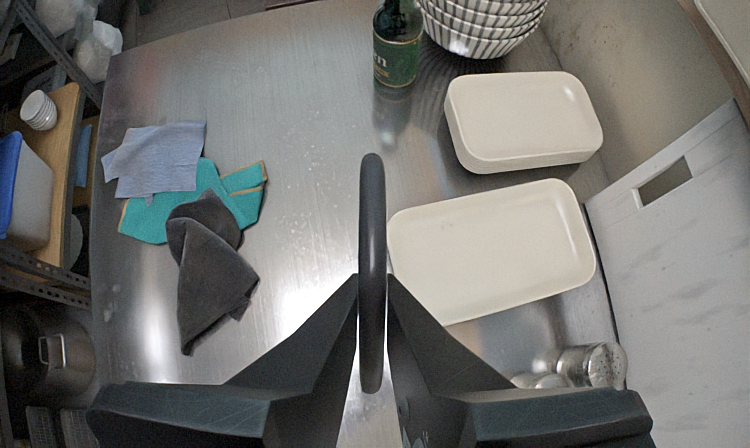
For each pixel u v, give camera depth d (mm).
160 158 540
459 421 53
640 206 422
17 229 860
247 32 621
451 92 511
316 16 626
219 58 607
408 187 533
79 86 1192
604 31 465
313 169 544
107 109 589
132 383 50
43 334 856
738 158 272
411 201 527
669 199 371
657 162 382
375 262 113
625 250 447
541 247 496
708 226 319
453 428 56
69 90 1187
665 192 421
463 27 484
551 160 503
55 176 1085
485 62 592
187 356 468
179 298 477
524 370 460
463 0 443
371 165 128
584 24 507
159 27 1669
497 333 475
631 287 439
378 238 115
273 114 571
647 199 461
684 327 352
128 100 592
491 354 468
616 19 430
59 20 1054
